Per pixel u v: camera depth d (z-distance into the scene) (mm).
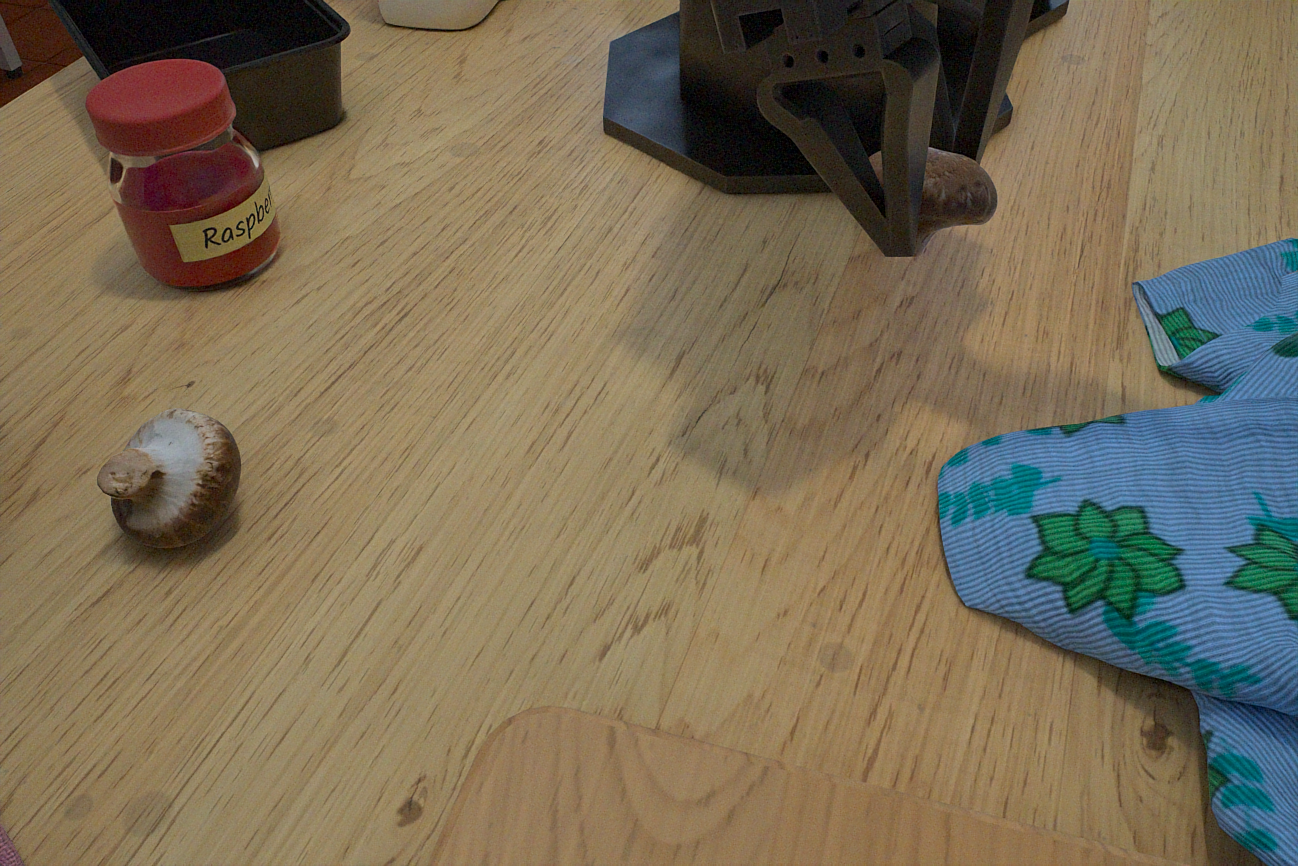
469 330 448
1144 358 421
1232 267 446
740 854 264
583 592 349
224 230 454
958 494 358
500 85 602
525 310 456
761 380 420
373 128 572
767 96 344
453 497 381
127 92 436
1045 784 297
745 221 498
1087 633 316
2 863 290
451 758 309
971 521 347
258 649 338
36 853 293
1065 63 599
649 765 281
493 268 479
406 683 327
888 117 324
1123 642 307
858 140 358
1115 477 335
